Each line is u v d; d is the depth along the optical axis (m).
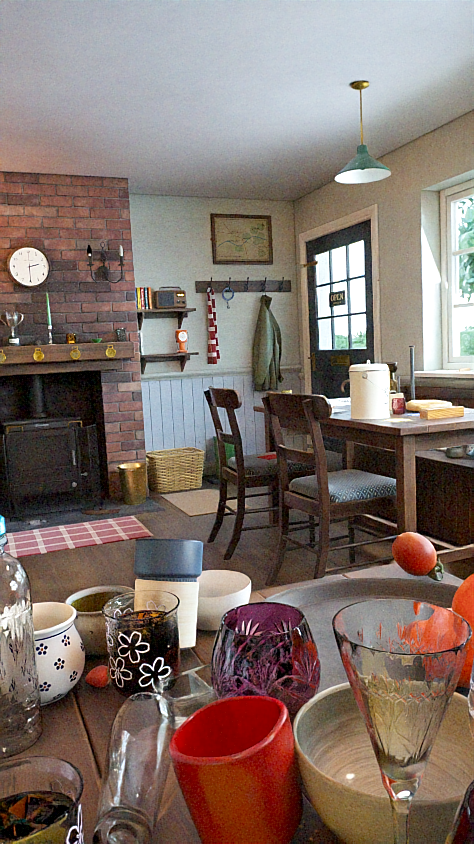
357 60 3.012
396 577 0.961
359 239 4.916
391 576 0.966
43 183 4.583
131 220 5.281
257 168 4.722
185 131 3.859
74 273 4.714
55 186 4.621
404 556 0.923
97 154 4.213
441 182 4.045
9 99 3.261
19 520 4.467
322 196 5.353
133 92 3.251
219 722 0.485
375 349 4.825
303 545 2.874
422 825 0.391
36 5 2.411
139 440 5.004
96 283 4.779
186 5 2.462
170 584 0.728
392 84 3.311
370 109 3.648
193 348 5.570
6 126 3.633
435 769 0.501
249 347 5.767
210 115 3.619
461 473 3.359
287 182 5.163
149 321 5.406
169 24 2.598
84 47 2.755
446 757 0.503
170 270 5.438
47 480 4.758
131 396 4.947
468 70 3.185
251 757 0.408
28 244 4.579
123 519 4.379
